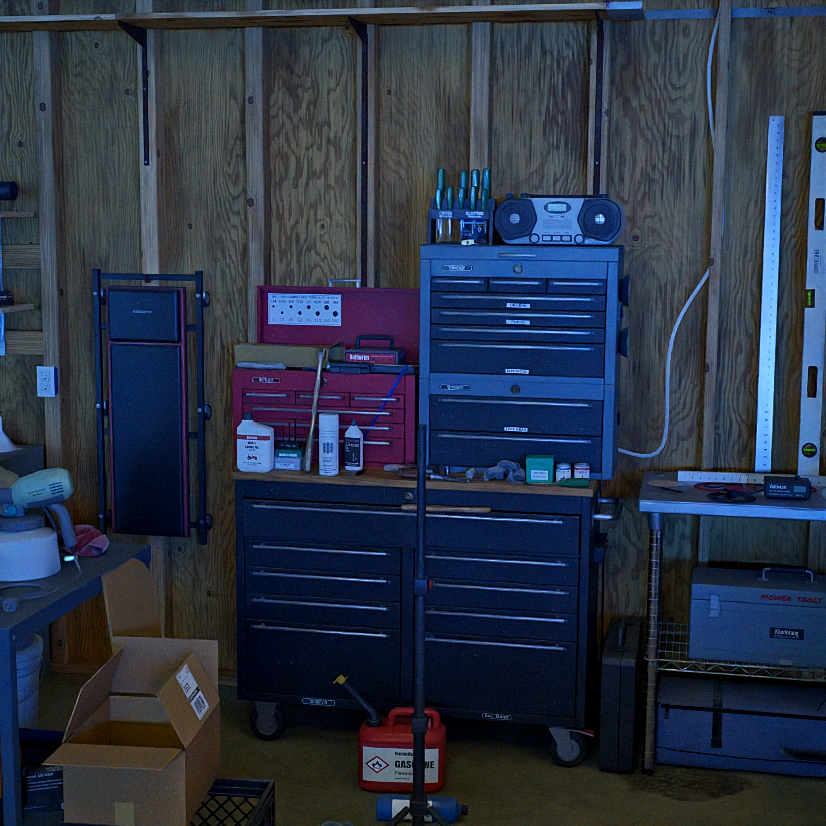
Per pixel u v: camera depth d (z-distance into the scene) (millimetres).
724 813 4110
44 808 3771
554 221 4352
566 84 4698
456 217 4451
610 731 4359
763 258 4586
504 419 4429
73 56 5044
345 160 4892
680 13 4587
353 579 4415
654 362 4770
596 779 4351
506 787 4284
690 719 4397
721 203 4563
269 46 4884
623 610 4917
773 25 4535
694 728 4396
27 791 3748
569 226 4343
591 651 4541
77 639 5379
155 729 3703
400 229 4887
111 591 3767
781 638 4279
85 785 3361
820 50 4517
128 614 3860
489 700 4416
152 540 5156
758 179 4614
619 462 4845
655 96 4644
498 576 4352
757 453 4598
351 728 4765
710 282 4606
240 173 4978
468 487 4319
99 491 5139
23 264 5105
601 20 4546
